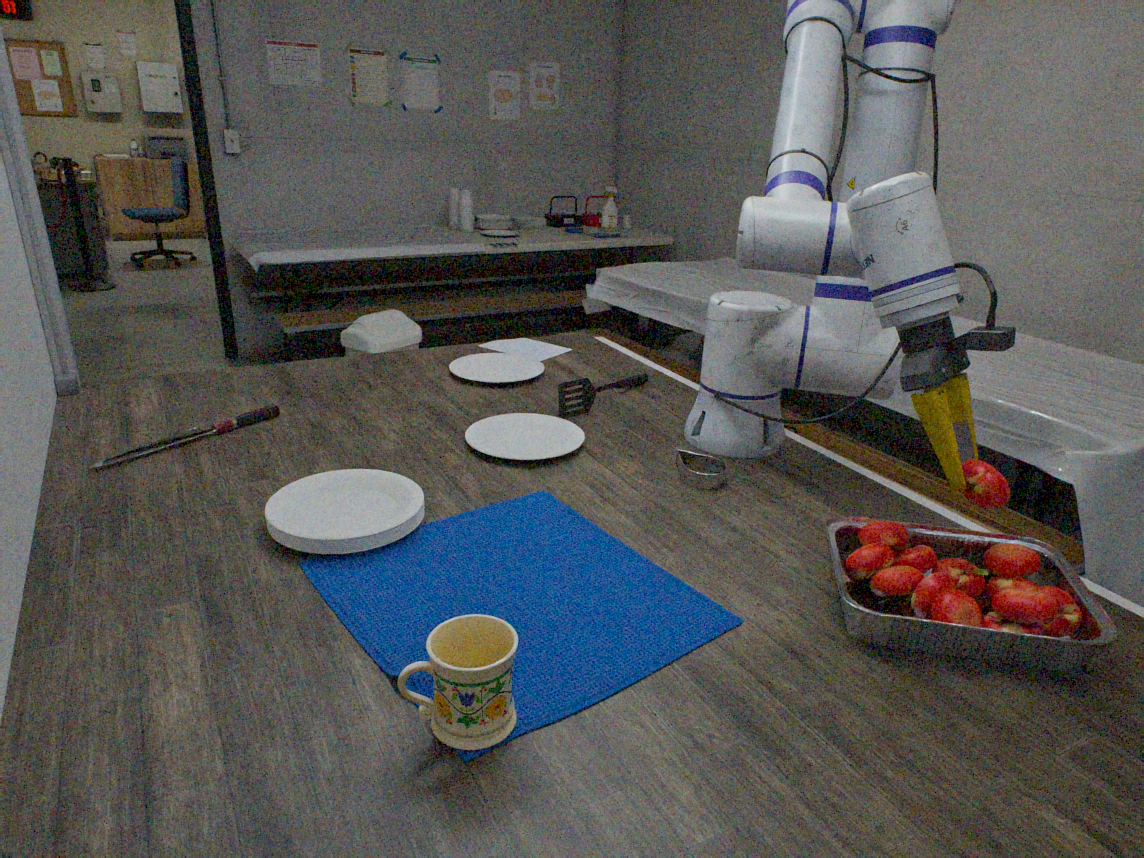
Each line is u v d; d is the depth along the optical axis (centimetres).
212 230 430.7
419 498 119.1
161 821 69.0
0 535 92.7
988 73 311.4
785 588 107.8
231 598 100.1
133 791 71.8
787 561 114.5
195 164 810.5
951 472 95.0
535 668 89.6
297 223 452.7
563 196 501.5
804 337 140.2
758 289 343.0
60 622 94.1
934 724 84.5
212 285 635.6
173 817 69.4
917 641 95.2
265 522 118.3
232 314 451.4
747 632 98.2
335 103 440.3
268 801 71.4
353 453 143.0
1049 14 288.6
